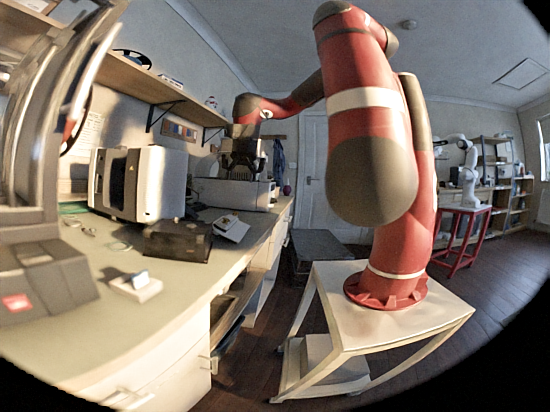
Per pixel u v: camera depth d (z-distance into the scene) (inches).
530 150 31.53
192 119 46.87
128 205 14.31
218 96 62.95
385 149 6.81
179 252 9.63
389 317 6.42
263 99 22.75
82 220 13.95
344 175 7.94
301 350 12.56
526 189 31.26
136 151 14.68
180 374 3.66
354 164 7.55
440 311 4.45
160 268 8.26
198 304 5.73
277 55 62.65
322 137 90.09
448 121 66.22
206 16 41.99
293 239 60.91
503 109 47.01
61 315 2.63
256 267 27.95
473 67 34.16
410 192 6.61
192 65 47.48
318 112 91.36
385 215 6.86
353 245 75.43
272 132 98.65
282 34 49.42
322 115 90.94
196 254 9.63
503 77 26.72
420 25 28.44
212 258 10.29
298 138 93.84
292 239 61.17
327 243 55.02
